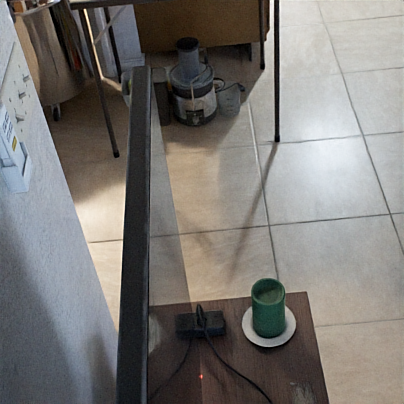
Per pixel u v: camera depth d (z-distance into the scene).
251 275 2.253
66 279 1.250
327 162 2.623
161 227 0.744
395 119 2.779
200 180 2.605
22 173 0.956
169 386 0.666
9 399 0.878
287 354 1.377
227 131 2.806
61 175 1.290
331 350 2.025
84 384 1.315
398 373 1.954
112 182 2.635
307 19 3.395
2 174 0.932
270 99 2.942
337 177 2.559
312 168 2.605
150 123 0.735
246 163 2.655
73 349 1.253
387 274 2.213
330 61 3.114
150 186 0.667
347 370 1.974
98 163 2.723
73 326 1.270
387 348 2.016
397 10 3.391
